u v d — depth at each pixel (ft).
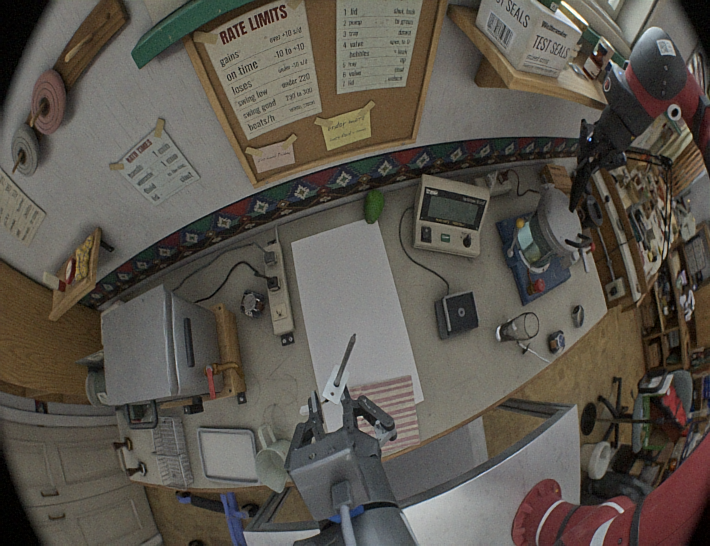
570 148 2.344
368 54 1.046
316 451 0.446
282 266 2.027
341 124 1.435
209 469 1.636
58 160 0.473
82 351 1.454
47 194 0.506
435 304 2.027
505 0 0.554
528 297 2.006
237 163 1.431
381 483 0.584
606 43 0.594
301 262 2.132
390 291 2.087
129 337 0.998
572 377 4.609
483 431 3.976
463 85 1.388
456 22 0.864
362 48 1.007
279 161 1.518
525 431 4.341
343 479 0.420
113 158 0.826
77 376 1.270
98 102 0.514
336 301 2.056
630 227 2.122
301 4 0.722
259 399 1.846
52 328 0.971
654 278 1.934
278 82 1.035
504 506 1.515
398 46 1.034
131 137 0.825
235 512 3.416
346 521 0.320
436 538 1.468
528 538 1.282
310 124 1.363
